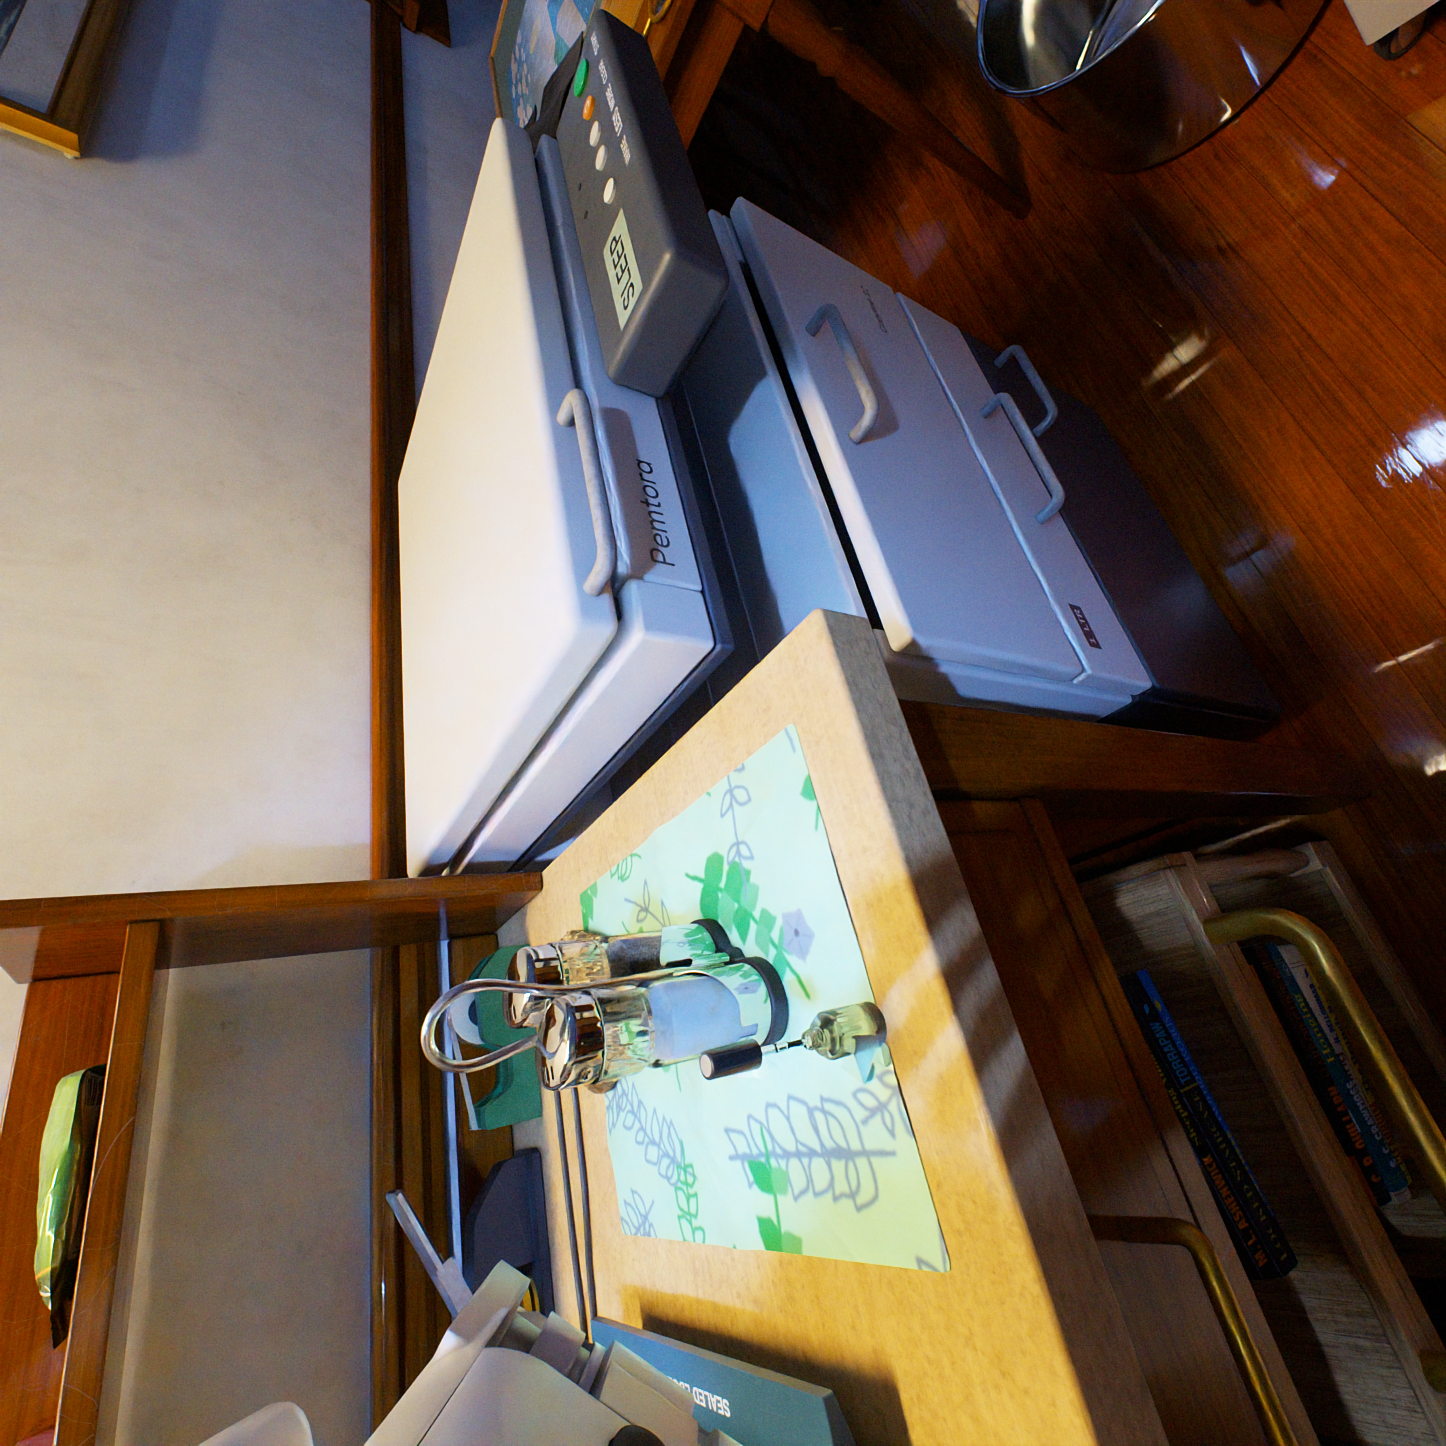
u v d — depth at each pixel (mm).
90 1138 467
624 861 528
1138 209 1153
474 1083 690
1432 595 833
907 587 524
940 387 777
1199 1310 325
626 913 518
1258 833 959
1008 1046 291
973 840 402
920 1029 294
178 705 749
